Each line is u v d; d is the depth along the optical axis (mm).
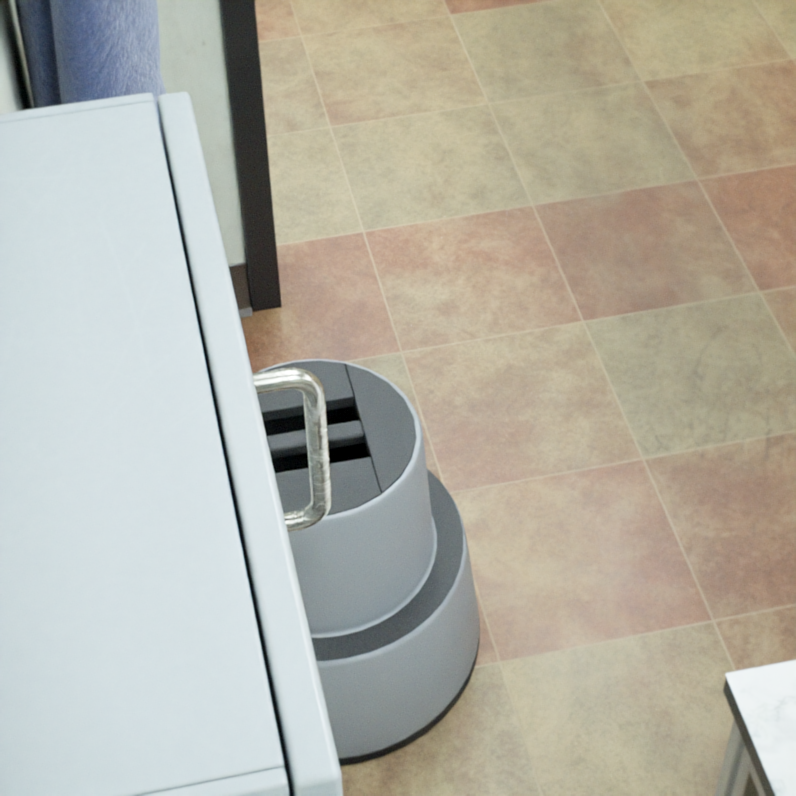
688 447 2460
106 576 393
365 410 1974
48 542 400
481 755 2100
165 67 2333
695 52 3170
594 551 2326
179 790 352
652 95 3076
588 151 2962
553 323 2652
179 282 465
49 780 355
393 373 2581
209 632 381
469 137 2998
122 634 381
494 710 2147
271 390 590
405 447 1932
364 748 2074
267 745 359
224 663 375
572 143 2979
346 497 1880
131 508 407
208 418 428
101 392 436
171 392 435
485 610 2259
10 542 401
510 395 2542
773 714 1299
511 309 2677
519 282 2722
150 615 385
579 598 2270
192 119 521
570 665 2193
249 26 2301
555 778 2075
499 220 2834
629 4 3290
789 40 3191
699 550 2324
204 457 419
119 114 521
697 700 2151
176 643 379
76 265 471
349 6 3305
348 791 2068
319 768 356
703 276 2723
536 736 2118
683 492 2399
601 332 2636
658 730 2121
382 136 3005
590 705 2149
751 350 2600
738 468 2429
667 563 2309
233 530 402
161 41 2301
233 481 416
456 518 2114
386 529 1913
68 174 500
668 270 2735
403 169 2937
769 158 2937
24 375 441
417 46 3203
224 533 401
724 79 3106
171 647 378
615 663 2194
